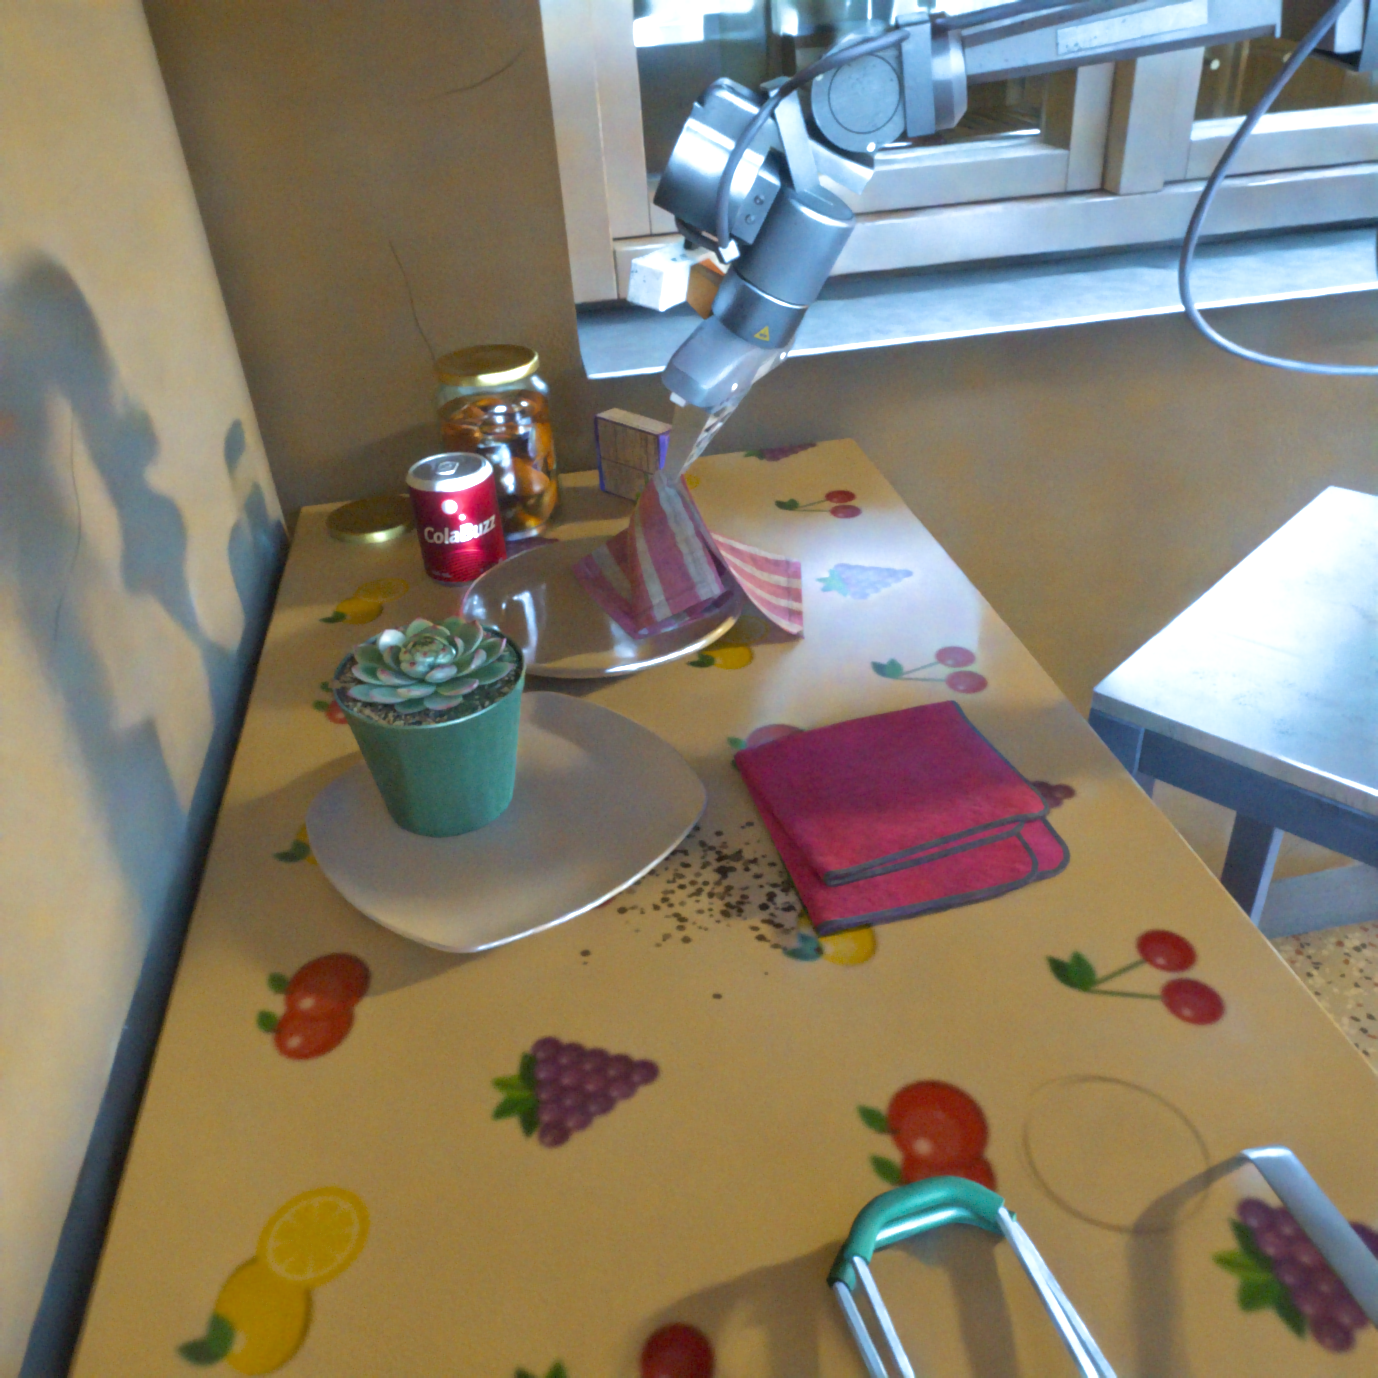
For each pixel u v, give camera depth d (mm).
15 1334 435
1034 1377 405
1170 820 1544
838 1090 509
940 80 602
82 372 649
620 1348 422
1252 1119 485
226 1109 521
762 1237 454
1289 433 1262
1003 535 1266
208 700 791
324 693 811
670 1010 553
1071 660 1374
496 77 951
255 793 718
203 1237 469
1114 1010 537
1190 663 768
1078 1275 434
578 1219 465
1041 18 591
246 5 896
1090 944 572
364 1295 444
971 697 758
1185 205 1236
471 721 607
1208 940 569
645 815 668
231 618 879
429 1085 525
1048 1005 542
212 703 799
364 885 627
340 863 641
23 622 530
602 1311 434
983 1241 447
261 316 1016
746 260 673
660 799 679
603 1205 470
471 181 989
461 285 1032
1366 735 691
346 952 598
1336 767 668
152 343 785
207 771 766
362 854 653
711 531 926
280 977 587
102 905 570
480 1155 493
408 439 1096
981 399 1177
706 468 1110
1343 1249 414
